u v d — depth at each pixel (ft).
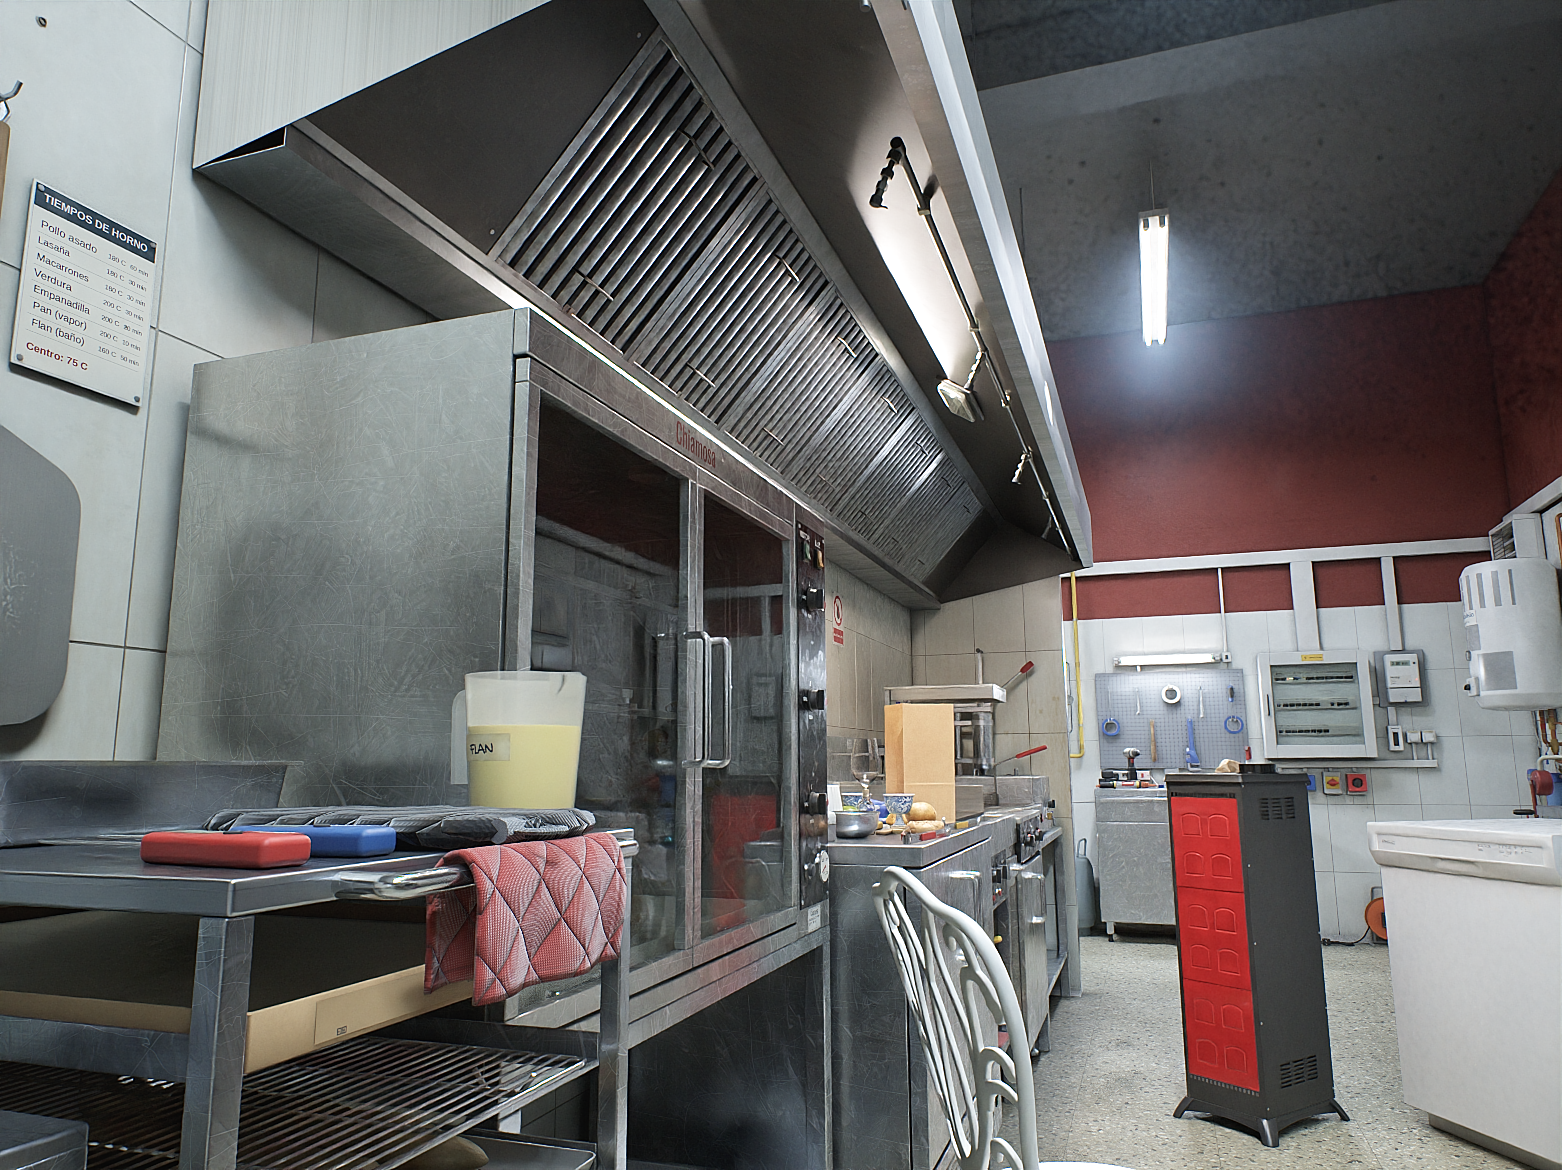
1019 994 11.066
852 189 6.703
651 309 7.064
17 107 3.799
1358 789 20.481
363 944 2.885
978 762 16.205
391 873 2.023
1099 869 20.589
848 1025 6.657
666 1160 6.914
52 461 3.840
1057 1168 5.368
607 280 6.546
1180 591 22.435
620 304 6.749
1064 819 16.247
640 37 5.485
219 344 4.577
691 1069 6.955
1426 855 9.777
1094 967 17.933
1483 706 18.367
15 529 3.613
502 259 5.777
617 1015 3.078
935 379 10.445
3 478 3.589
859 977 6.682
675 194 6.482
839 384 9.762
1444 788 20.229
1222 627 22.018
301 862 2.056
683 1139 6.898
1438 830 9.654
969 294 7.398
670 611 6.366
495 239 5.636
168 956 2.719
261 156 4.387
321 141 4.560
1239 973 10.025
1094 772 22.416
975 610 17.229
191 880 1.855
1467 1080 9.391
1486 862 9.155
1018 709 16.745
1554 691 17.577
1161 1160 9.226
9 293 3.731
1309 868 10.619
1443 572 20.834
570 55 5.237
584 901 2.515
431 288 5.608
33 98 3.858
